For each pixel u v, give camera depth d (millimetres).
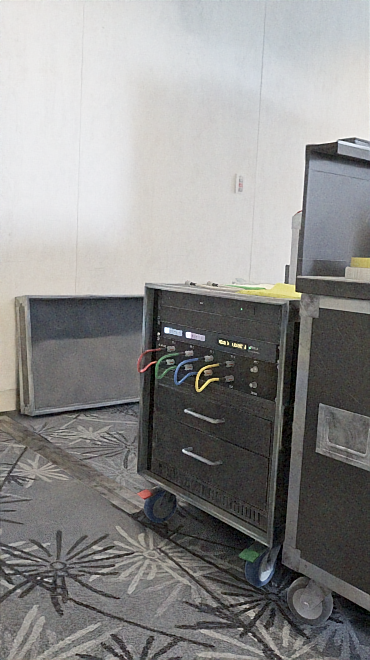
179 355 1607
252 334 1457
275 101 3761
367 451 1138
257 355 1445
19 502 1887
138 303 3281
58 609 1340
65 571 1500
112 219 3154
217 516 1528
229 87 3523
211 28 3392
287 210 3944
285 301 1334
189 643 1246
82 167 3012
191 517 1842
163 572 1518
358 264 1179
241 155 3644
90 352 3090
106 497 1958
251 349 1459
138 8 3094
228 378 1501
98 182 3077
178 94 3311
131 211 3218
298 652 1233
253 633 1289
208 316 1579
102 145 3065
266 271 3894
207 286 1658
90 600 1381
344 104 4163
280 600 1418
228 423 1532
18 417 2810
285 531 1319
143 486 2066
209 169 3507
